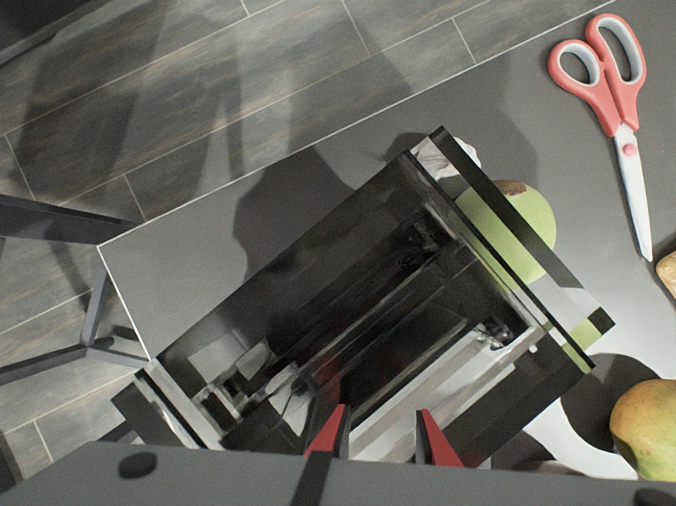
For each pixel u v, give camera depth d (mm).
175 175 1259
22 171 1263
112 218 1078
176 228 327
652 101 328
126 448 73
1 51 1123
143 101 1268
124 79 1271
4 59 1143
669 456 260
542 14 1270
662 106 328
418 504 58
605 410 320
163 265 326
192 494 59
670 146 327
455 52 1267
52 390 1237
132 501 57
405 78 1265
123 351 1240
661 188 326
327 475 63
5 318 1246
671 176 326
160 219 328
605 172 326
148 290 326
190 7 1278
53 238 427
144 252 327
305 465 66
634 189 318
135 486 61
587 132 328
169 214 328
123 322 1243
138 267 326
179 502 57
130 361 1105
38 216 399
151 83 1270
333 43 1271
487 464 319
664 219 325
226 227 327
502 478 65
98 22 1278
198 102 1267
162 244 327
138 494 59
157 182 1258
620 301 323
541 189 326
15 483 1223
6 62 1276
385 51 1268
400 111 329
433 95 330
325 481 62
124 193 1258
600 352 321
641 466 277
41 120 1268
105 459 69
